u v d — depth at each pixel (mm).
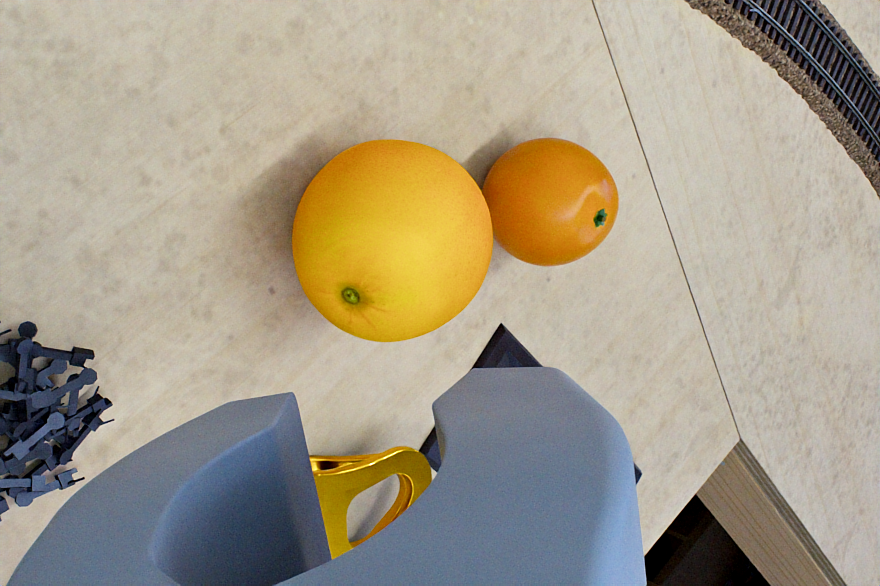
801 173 595
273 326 396
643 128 504
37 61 324
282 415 188
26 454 334
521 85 450
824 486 680
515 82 448
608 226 426
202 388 382
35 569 138
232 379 389
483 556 126
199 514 158
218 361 384
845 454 689
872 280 667
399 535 133
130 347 361
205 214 369
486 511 135
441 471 146
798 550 722
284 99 380
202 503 160
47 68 326
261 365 396
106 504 152
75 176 338
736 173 557
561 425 158
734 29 530
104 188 345
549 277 484
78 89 334
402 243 345
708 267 557
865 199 643
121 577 133
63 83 330
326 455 423
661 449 562
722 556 1576
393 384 438
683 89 517
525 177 415
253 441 173
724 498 719
